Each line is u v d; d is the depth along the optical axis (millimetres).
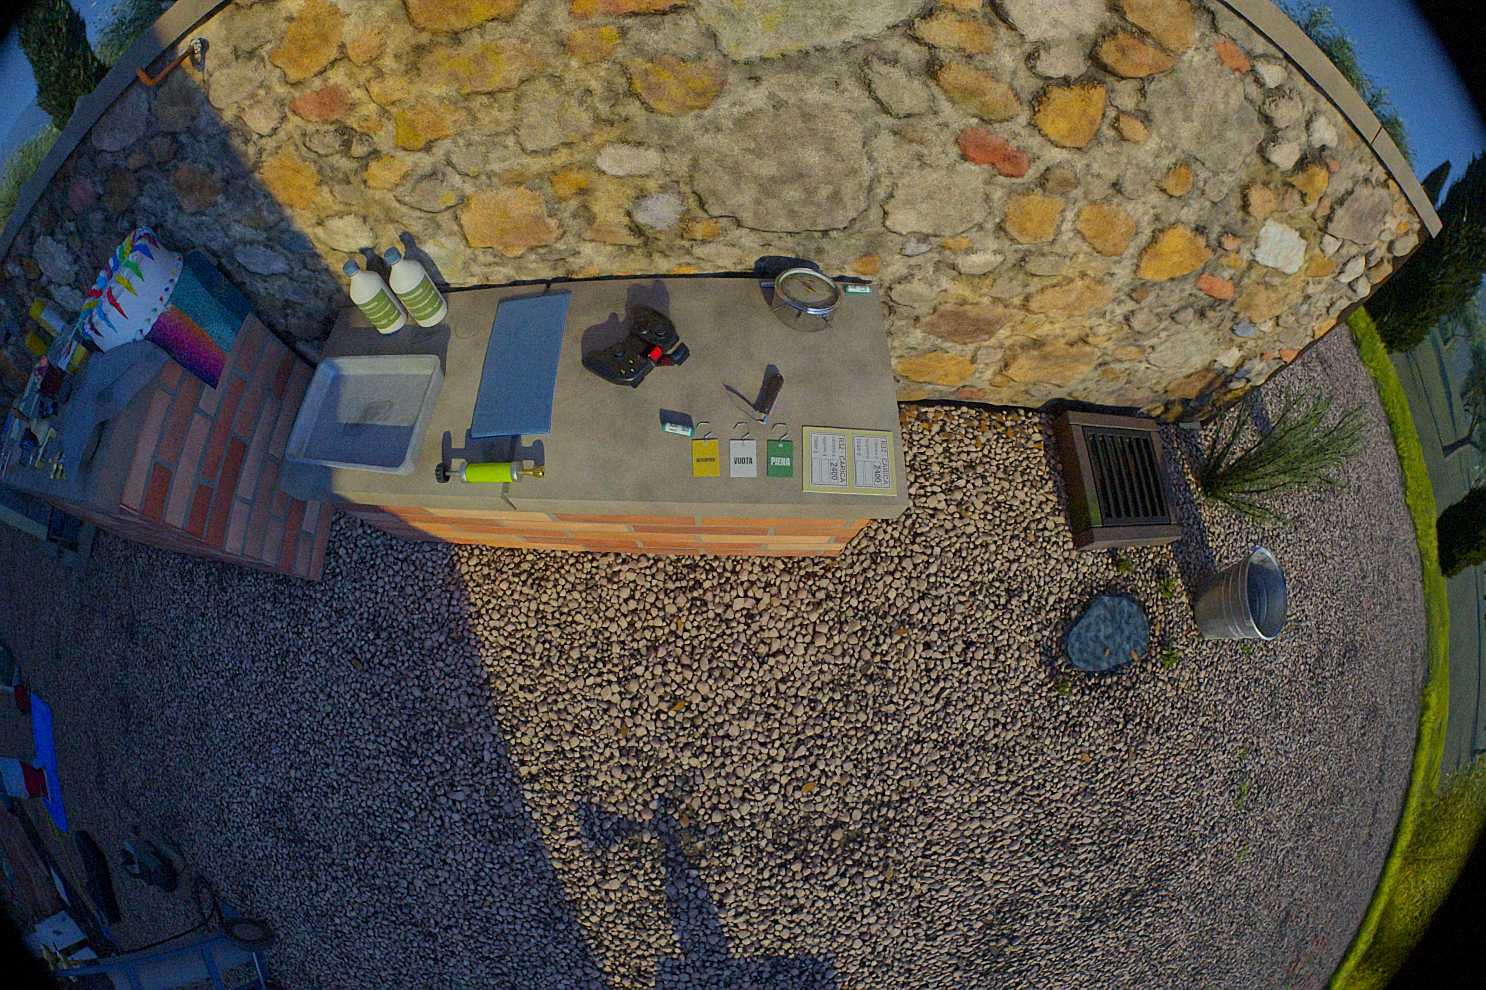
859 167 688
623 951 873
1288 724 940
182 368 674
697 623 1177
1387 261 406
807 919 904
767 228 825
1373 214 333
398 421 827
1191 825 884
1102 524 1165
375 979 746
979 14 417
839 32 482
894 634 1159
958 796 1006
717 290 921
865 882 938
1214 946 641
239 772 959
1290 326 787
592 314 904
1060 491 1286
